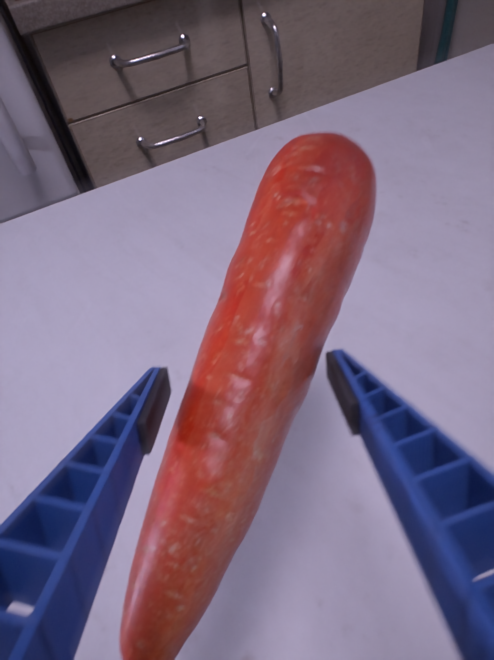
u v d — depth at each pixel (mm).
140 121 837
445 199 364
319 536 203
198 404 112
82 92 767
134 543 213
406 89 523
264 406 110
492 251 313
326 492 216
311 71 921
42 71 811
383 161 419
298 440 237
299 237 121
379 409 102
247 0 789
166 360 290
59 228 426
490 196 357
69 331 324
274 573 195
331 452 230
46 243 411
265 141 486
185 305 324
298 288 117
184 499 103
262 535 207
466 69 536
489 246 317
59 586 58
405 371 256
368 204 134
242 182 433
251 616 186
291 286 117
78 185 1293
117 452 87
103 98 787
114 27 730
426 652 169
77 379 291
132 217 420
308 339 118
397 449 78
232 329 115
